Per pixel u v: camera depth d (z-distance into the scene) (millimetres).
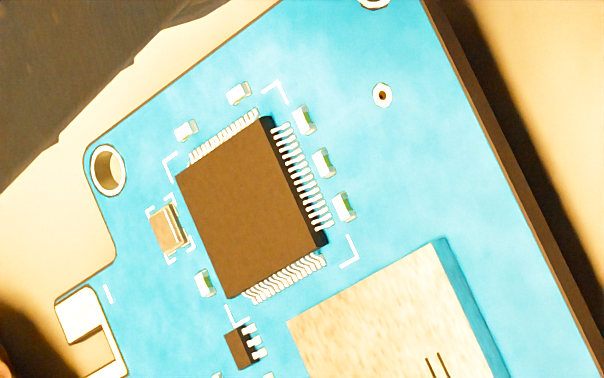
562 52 96
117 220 118
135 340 119
